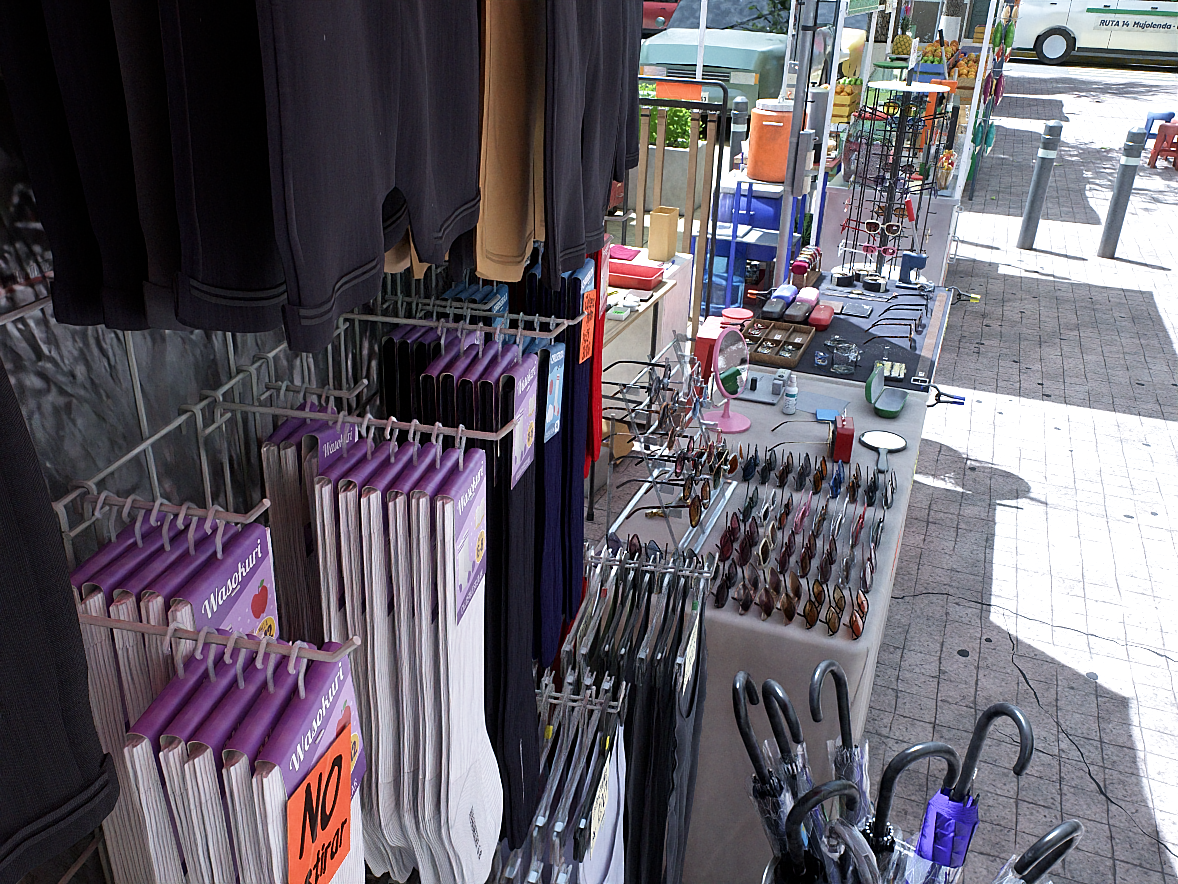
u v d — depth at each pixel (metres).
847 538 2.086
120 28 0.396
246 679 0.459
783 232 4.404
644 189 4.595
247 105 0.431
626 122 1.223
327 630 0.619
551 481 1.011
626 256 4.330
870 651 1.768
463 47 0.584
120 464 0.548
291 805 0.432
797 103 4.177
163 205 0.433
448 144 0.597
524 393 0.771
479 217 0.704
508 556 0.795
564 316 1.056
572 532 1.158
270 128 0.385
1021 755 1.425
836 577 1.950
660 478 2.304
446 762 0.649
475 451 0.629
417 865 0.720
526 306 1.058
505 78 0.711
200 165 0.410
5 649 0.222
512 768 0.900
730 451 2.446
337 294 0.458
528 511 0.840
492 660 0.840
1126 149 7.110
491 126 0.696
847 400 2.763
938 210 5.101
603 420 4.181
